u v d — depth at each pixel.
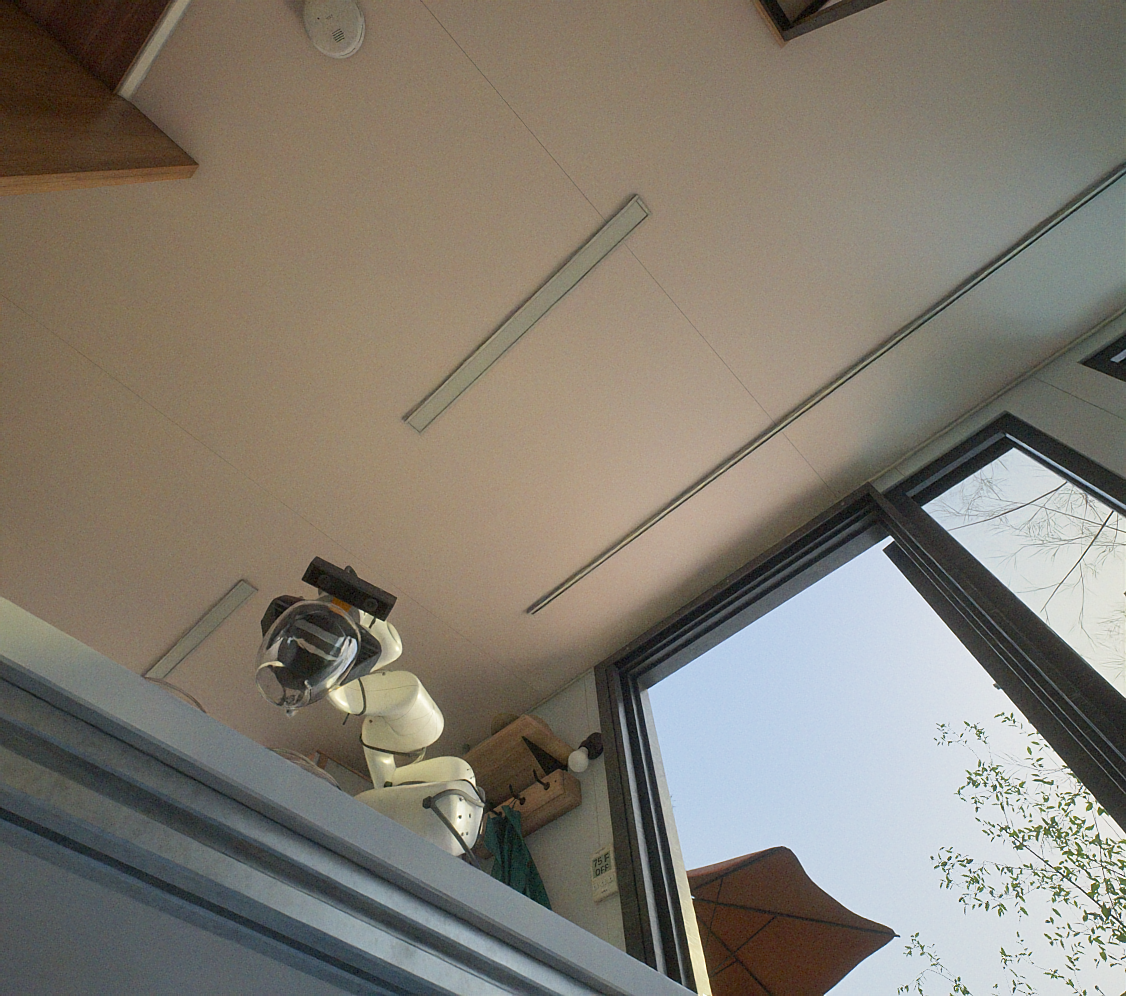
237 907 0.289
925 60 1.343
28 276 1.546
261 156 1.422
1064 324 1.622
